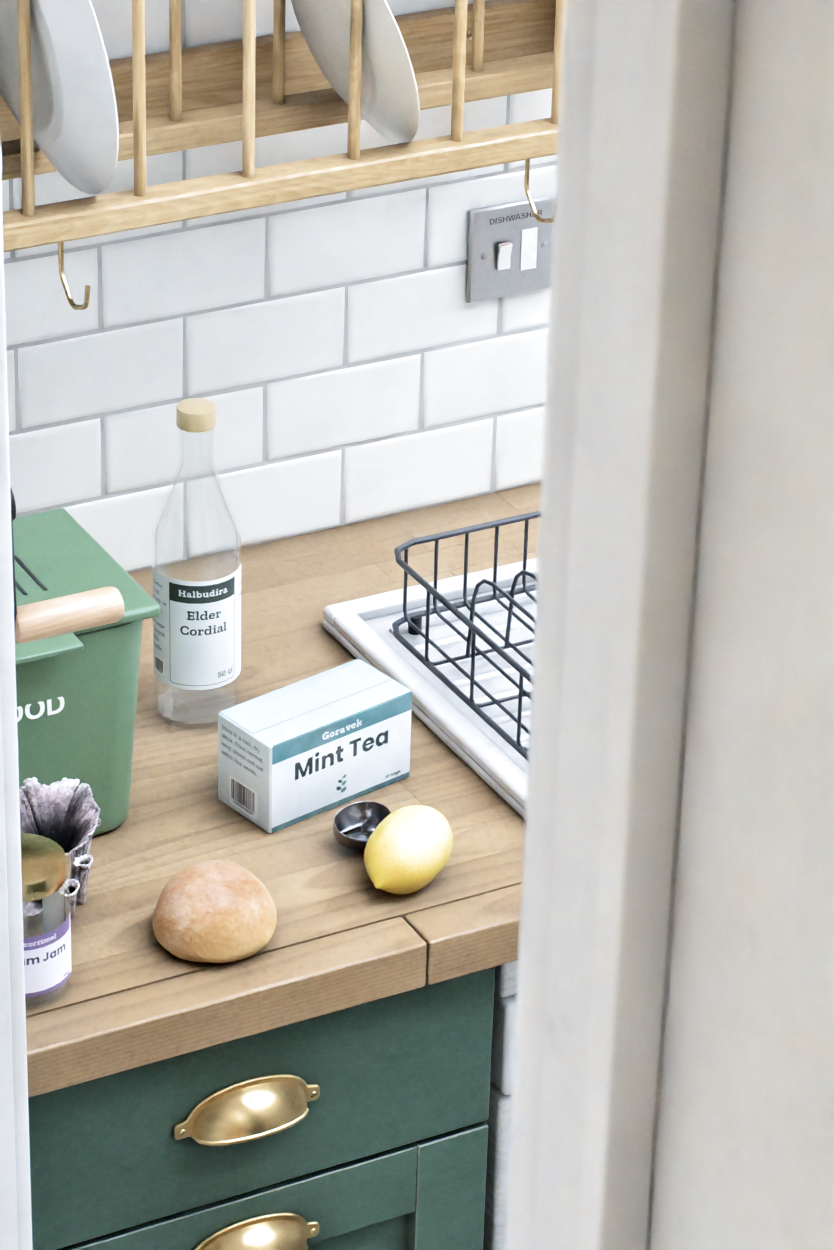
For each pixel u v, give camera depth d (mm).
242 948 2663
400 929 2719
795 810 1051
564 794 1132
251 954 2673
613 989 1132
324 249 3142
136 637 2749
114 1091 2652
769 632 1043
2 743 2285
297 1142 2759
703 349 1037
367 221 3150
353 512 3279
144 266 3065
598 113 1027
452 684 2973
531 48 3121
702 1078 1134
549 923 1174
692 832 1107
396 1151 2814
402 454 3277
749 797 1073
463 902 2753
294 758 2814
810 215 980
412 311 3213
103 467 3136
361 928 2719
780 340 1006
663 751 1097
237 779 2842
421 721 2985
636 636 1073
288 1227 2778
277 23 2923
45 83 2708
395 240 3172
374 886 2769
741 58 994
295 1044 2714
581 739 1113
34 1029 2598
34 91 2738
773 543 1031
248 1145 2737
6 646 2254
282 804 2826
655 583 1066
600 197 1035
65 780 2717
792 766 1048
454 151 2884
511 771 2877
